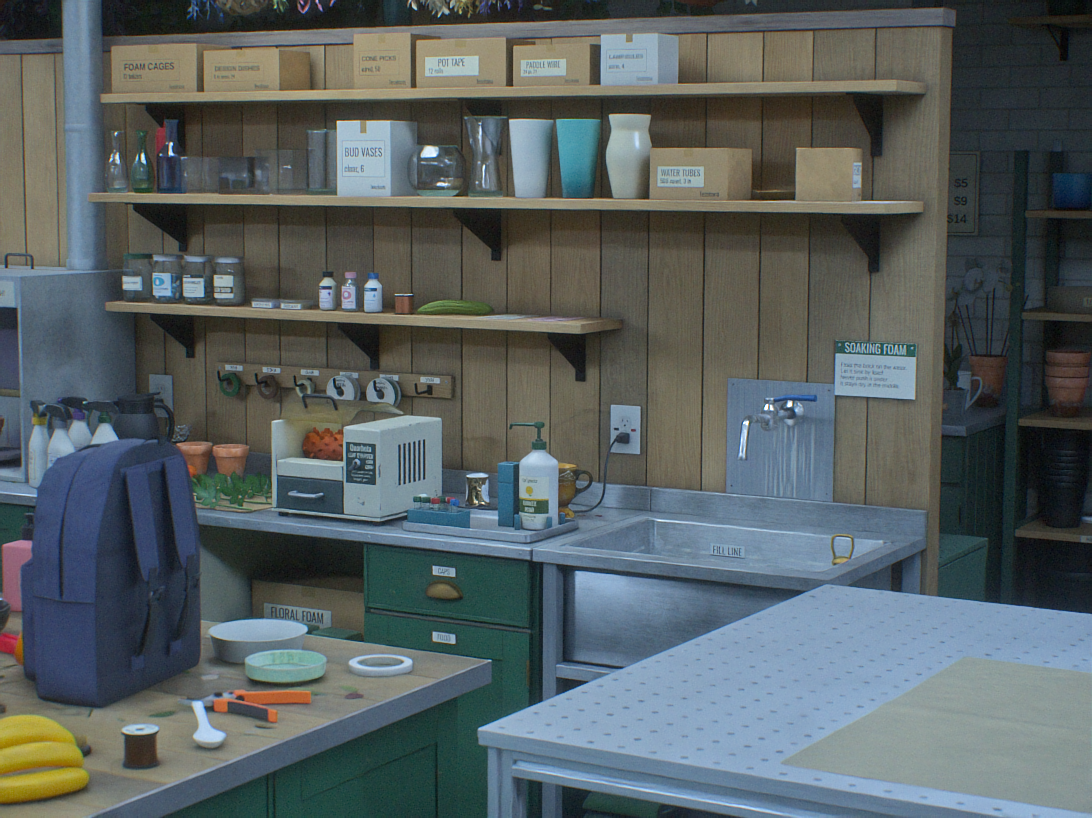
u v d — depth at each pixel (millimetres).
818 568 4940
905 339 4905
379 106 5557
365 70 5353
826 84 4722
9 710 3231
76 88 5891
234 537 5491
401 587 4963
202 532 5373
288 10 8944
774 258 5048
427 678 3445
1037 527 7183
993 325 7567
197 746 3035
